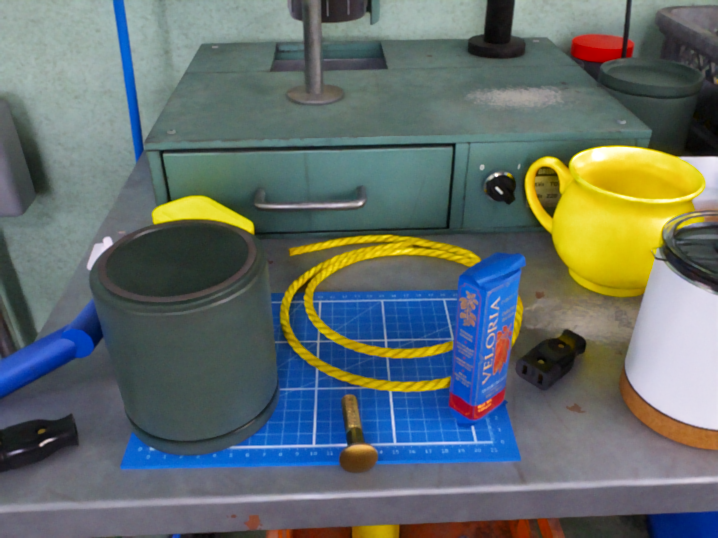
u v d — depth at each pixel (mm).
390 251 586
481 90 663
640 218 483
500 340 384
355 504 381
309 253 594
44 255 1064
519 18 891
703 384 377
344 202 561
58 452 403
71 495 377
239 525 387
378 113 610
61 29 873
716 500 393
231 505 376
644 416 416
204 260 375
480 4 879
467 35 901
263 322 383
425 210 603
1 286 1093
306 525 389
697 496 390
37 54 890
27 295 1105
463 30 897
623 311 517
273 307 521
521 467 391
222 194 585
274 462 392
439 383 439
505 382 413
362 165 575
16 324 1138
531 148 576
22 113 934
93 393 446
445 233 620
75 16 865
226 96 653
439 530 1061
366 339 487
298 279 544
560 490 382
